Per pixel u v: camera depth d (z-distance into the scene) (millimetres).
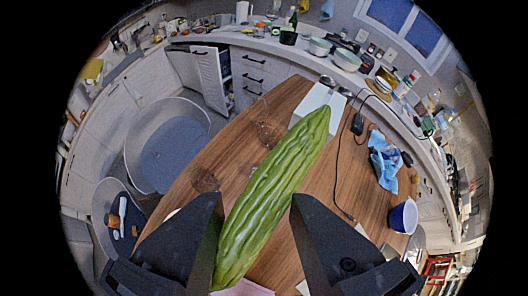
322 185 361
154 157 548
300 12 510
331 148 406
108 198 375
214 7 576
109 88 361
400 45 332
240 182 334
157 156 549
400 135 483
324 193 354
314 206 86
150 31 447
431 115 495
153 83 865
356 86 451
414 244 478
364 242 55
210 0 464
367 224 338
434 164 402
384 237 329
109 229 335
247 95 937
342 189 365
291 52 475
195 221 62
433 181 452
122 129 788
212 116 1259
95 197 270
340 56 407
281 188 90
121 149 902
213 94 957
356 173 390
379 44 450
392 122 457
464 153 321
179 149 584
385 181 389
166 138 593
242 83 843
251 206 84
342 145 418
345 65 429
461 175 353
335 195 356
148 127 557
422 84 425
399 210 297
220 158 348
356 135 447
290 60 534
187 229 56
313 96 375
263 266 273
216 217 79
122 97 589
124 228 382
